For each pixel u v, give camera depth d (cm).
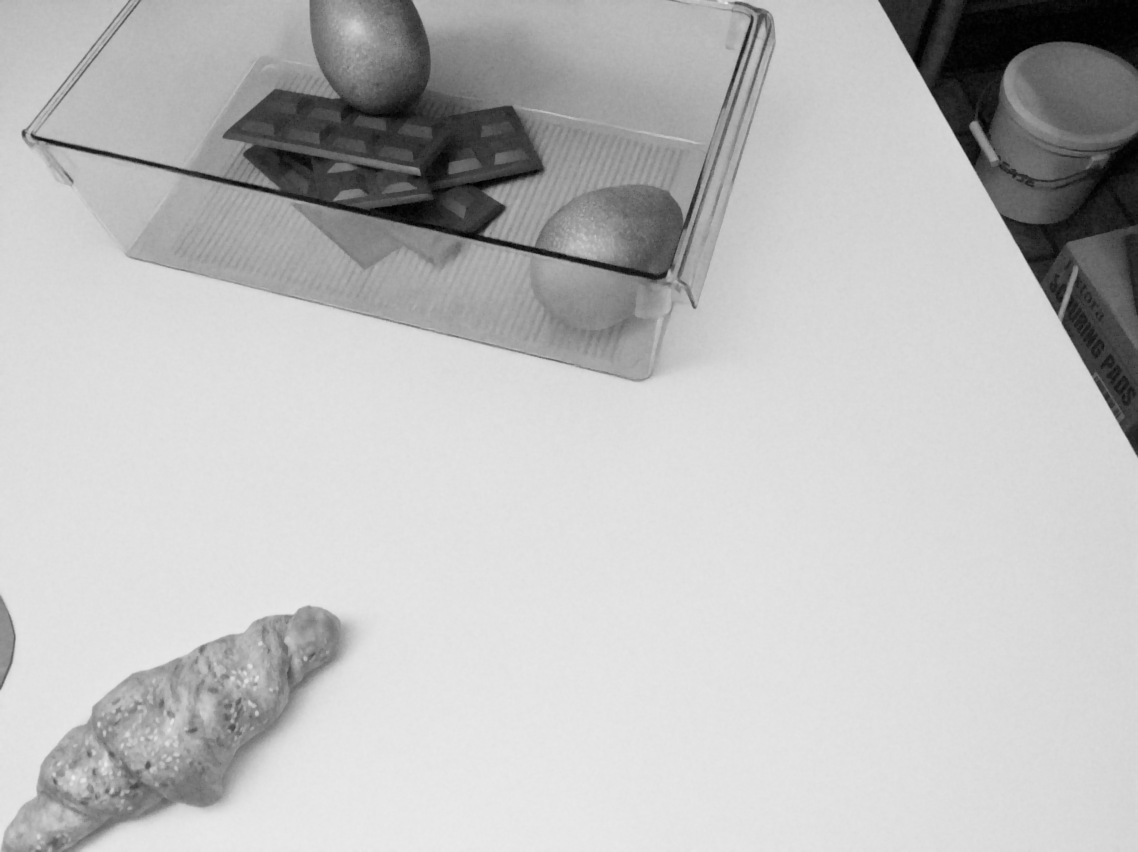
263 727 43.8
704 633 47.2
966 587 48.0
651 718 45.3
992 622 47.1
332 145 57.6
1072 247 144.1
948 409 53.0
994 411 52.9
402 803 43.7
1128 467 51.0
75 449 53.1
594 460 52.0
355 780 44.2
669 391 54.0
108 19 70.8
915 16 153.4
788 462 51.6
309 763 44.7
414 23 57.1
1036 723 44.7
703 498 50.7
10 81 67.8
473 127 62.6
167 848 43.0
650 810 43.3
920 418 52.8
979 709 45.1
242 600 48.6
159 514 51.1
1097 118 149.6
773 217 60.0
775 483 51.1
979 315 56.0
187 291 58.3
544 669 46.5
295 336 56.5
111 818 43.7
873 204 60.3
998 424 52.5
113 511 51.2
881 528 49.7
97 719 41.5
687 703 45.6
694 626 47.4
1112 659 46.1
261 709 43.0
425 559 49.4
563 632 47.4
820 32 68.2
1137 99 151.4
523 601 48.2
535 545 49.7
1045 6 169.2
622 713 45.4
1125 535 49.1
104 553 50.1
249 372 55.3
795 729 44.9
